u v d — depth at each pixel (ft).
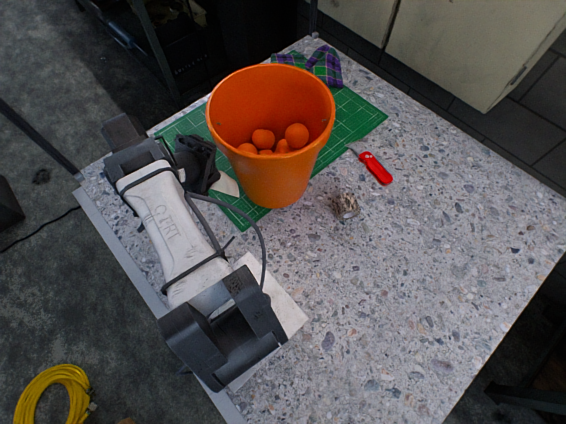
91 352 4.804
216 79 6.783
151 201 1.061
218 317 1.166
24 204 6.042
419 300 2.277
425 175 2.787
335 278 2.358
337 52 3.589
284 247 2.478
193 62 6.707
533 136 3.777
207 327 0.931
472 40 3.057
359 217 2.597
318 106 2.177
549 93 3.381
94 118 7.078
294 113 2.432
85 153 6.612
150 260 2.437
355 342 2.148
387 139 2.983
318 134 2.294
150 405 4.472
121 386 4.587
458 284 2.329
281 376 2.055
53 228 5.797
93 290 5.251
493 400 4.448
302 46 3.645
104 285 5.289
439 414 1.950
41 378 4.599
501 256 2.428
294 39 6.097
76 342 4.873
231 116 2.294
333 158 2.871
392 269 2.387
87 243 5.650
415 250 2.457
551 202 2.648
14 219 5.737
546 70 3.278
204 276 0.894
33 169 6.429
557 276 4.726
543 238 2.495
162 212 1.032
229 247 2.482
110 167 1.165
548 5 2.471
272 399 1.995
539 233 2.516
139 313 5.070
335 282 2.344
